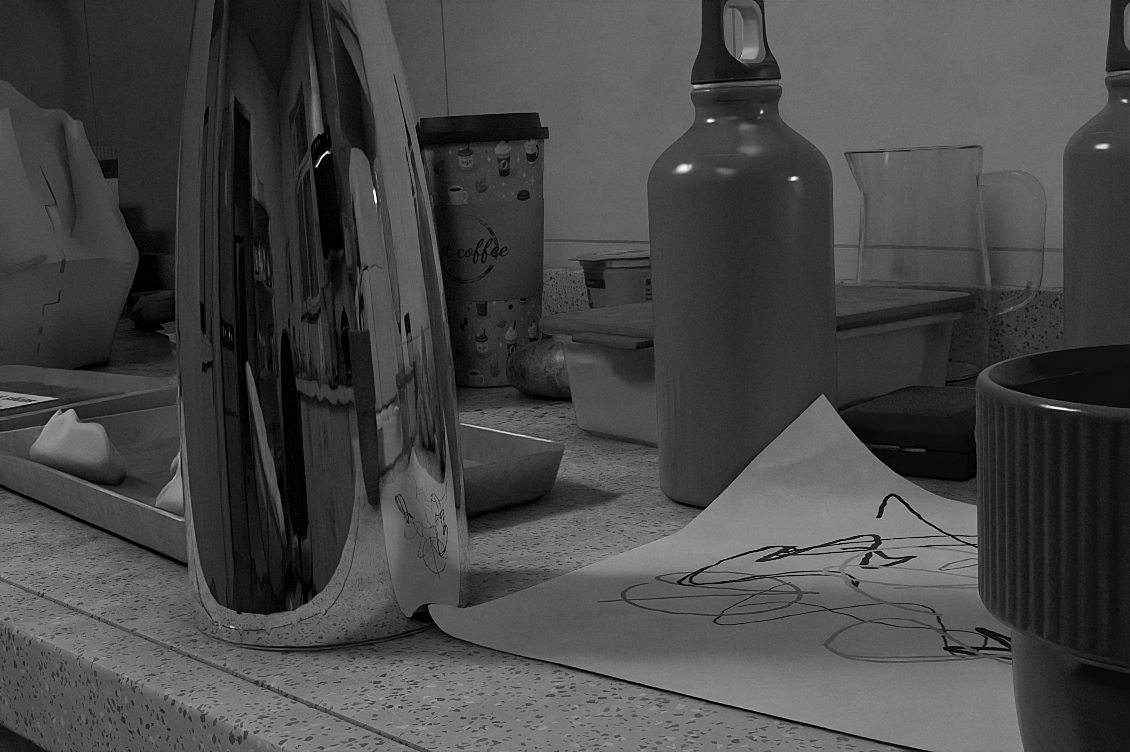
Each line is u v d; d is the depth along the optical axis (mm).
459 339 930
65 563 574
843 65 956
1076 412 255
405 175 465
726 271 583
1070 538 259
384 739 388
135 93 1598
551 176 1160
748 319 585
